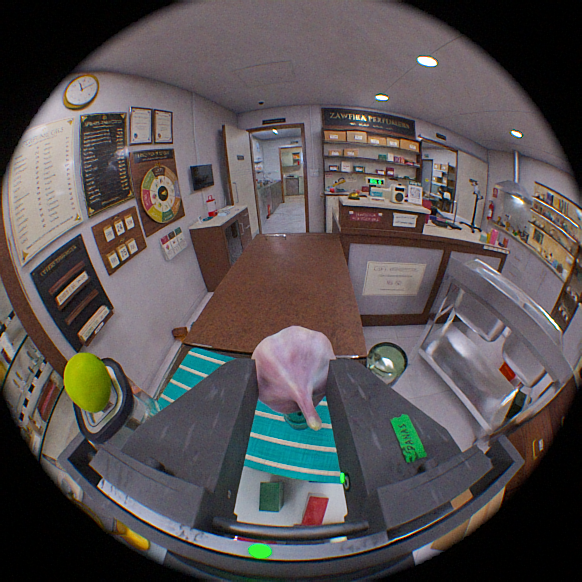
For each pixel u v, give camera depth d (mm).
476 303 699
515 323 416
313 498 235
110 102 413
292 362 96
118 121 588
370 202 1031
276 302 683
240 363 90
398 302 1479
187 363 470
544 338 224
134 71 366
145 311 1278
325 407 363
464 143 1941
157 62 418
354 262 1334
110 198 806
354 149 2657
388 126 2266
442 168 3436
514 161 1030
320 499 231
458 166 2262
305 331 111
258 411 364
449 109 1132
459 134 1868
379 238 1188
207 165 1914
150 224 1267
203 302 2143
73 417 382
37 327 247
